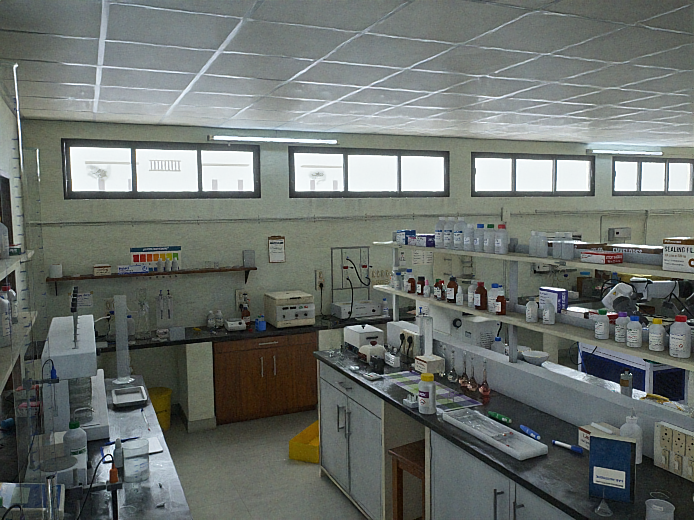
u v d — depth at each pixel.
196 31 2.457
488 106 4.379
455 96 3.967
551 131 5.886
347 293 5.911
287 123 5.083
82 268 4.909
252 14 2.252
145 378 5.172
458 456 2.489
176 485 1.968
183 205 5.207
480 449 2.323
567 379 2.696
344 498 3.717
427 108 4.427
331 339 5.320
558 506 1.913
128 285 5.064
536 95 3.976
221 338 4.881
